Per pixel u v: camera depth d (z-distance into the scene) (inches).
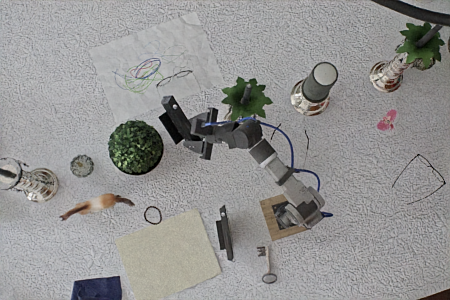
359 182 73.65
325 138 74.67
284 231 71.76
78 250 71.17
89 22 76.97
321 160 74.10
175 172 73.35
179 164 73.57
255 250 71.69
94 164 73.30
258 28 77.39
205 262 71.09
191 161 73.68
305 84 69.89
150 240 71.45
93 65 75.84
